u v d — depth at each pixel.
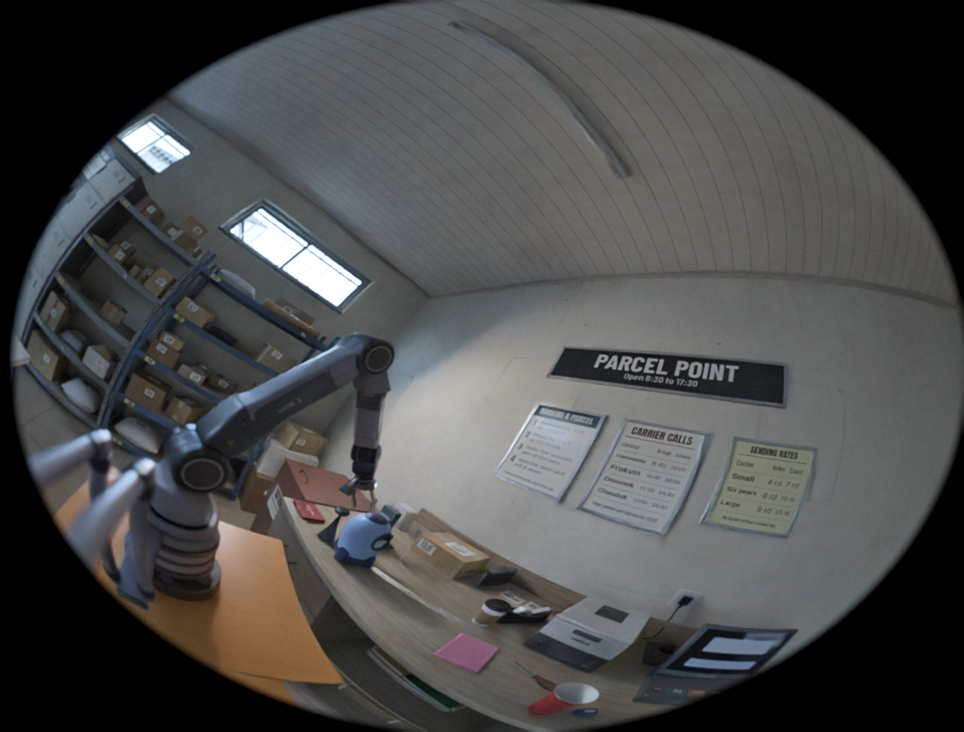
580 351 1.333
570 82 0.435
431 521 1.071
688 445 0.784
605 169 0.873
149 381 0.946
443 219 1.627
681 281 1.253
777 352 0.753
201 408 1.315
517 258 1.781
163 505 0.155
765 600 0.219
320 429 2.241
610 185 0.954
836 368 0.540
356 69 0.389
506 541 0.882
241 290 1.344
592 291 1.589
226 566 0.247
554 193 1.135
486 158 1.026
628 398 1.045
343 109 0.728
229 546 0.320
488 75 0.470
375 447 0.548
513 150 0.930
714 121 0.362
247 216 1.498
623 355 1.181
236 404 0.286
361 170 1.296
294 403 0.352
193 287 1.280
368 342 0.442
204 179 0.966
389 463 1.527
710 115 0.342
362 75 0.449
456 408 1.543
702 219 0.888
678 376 0.968
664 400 0.950
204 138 0.650
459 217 1.562
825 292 0.672
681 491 0.694
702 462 0.722
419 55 0.330
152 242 0.888
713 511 0.584
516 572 0.736
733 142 0.415
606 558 0.662
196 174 0.874
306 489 1.057
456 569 0.655
